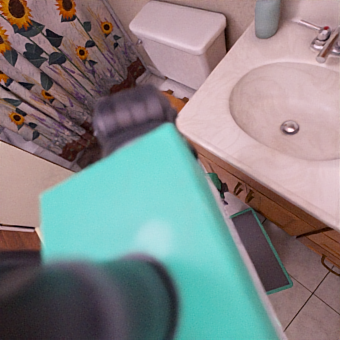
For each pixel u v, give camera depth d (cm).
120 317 8.1
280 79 73.4
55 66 145.2
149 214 16.3
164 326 11.7
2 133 190.7
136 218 16.6
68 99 155.8
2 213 160.0
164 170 17.0
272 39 71.5
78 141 181.8
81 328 6.7
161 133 18.4
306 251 115.2
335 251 76.1
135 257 15.4
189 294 13.4
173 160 17.0
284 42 69.4
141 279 11.6
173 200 15.9
